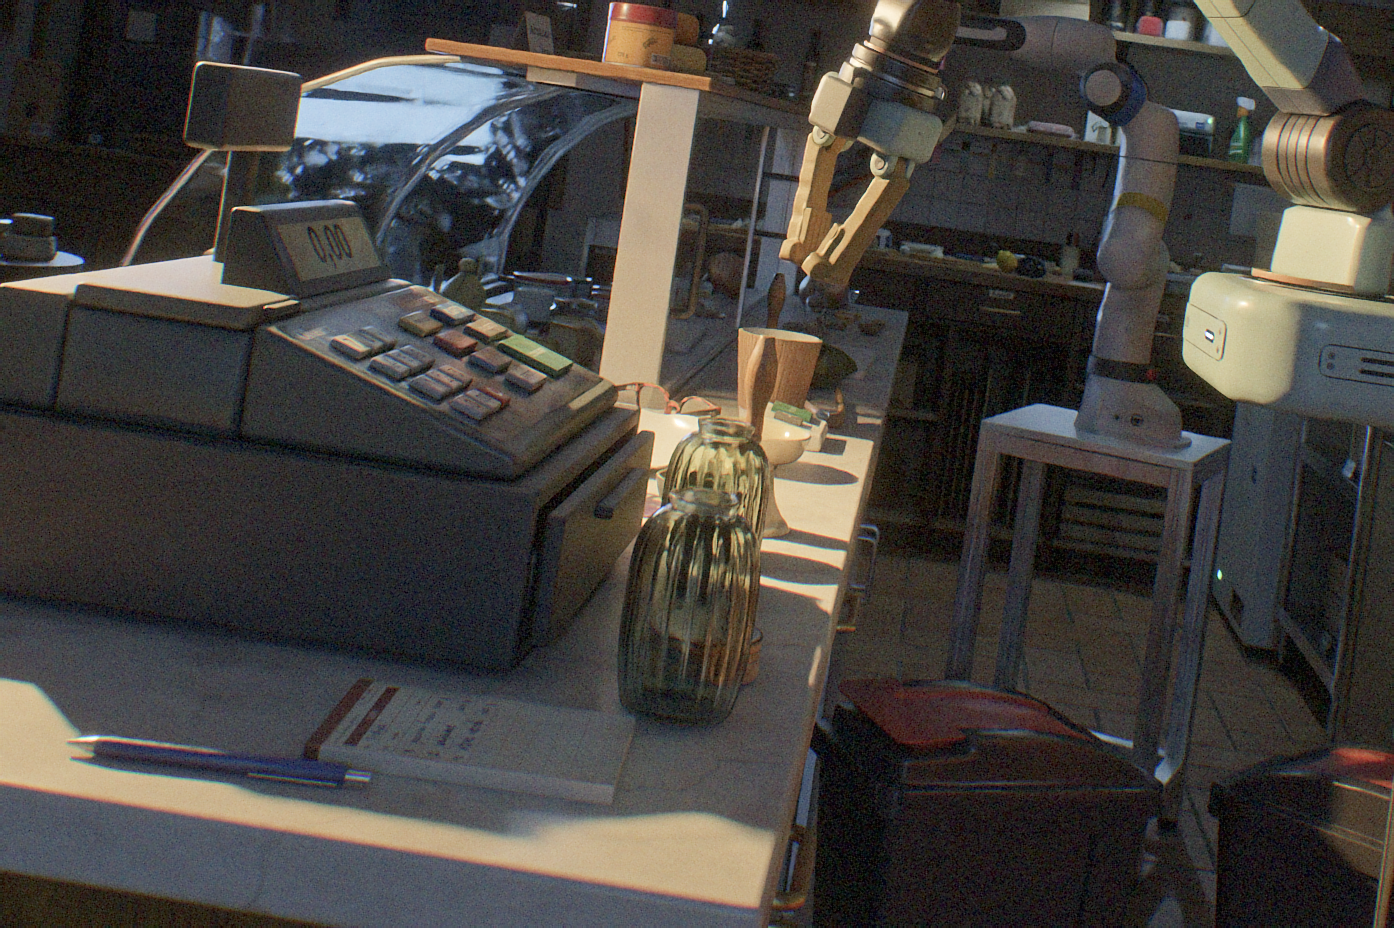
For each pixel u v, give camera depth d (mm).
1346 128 1357
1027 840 2421
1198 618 3588
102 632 1020
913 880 2345
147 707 915
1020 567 3732
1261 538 5026
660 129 2110
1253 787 2483
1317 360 1232
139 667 972
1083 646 4883
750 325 3323
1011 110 6226
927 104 1246
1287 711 4538
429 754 882
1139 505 5761
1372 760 2551
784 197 4049
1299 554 5020
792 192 4067
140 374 1062
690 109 2110
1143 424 3446
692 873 808
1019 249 6199
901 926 2344
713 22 6506
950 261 5870
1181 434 3501
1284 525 5025
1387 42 6115
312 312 1151
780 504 1633
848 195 6449
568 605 1097
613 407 1368
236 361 1060
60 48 6748
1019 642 3726
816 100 1247
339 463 1041
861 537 3213
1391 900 1388
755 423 1521
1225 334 1280
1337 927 2408
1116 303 3531
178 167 6193
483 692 1011
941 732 2377
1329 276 1375
